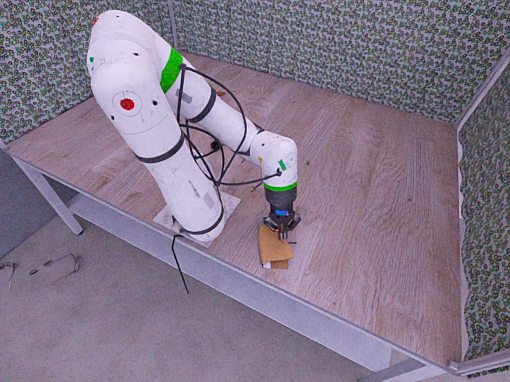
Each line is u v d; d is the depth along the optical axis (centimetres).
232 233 97.6
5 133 121.6
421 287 87.1
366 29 139.9
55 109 137.3
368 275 89.1
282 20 155.7
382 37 139.8
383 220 104.4
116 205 103.4
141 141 47.9
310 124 144.2
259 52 174.5
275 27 159.5
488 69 128.4
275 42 165.6
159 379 125.8
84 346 133.2
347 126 144.6
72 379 124.3
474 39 123.7
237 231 98.2
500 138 102.9
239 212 103.9
